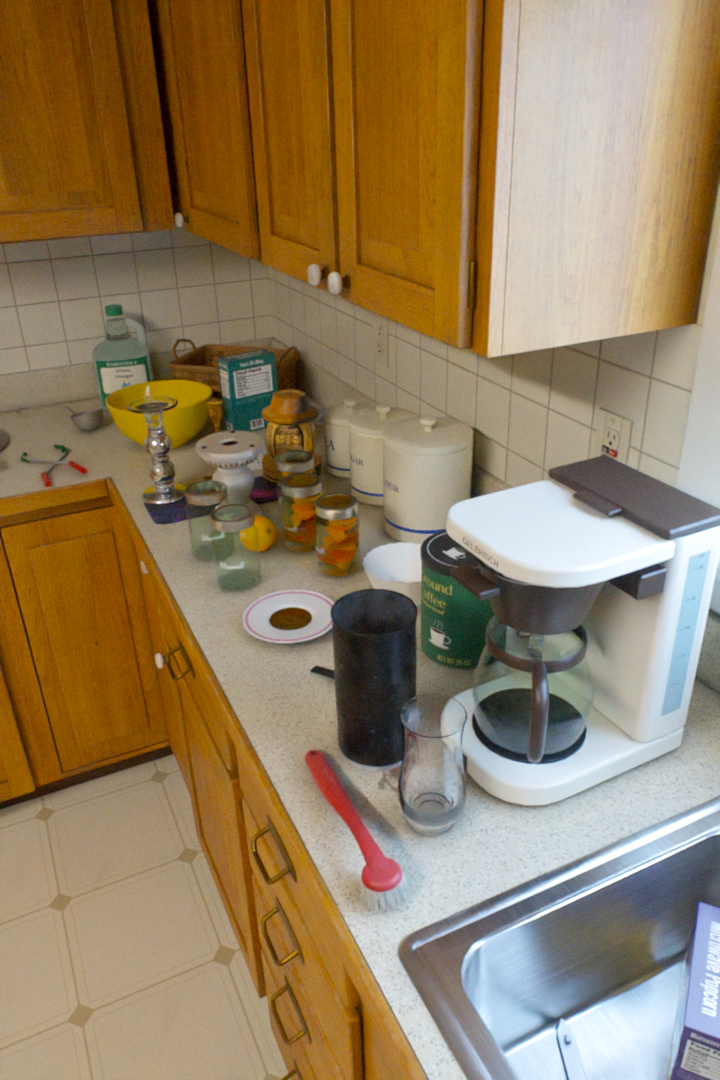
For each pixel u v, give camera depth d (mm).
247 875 1453
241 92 1414
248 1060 1613
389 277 1060
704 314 1036
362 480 1669
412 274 1020
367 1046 991
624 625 961
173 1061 1615
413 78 908
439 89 866
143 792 2253
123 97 1808
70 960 1813
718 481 1052
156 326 2363
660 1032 904
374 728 984
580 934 875
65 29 1714
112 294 2277
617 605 964
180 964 1798
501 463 1523
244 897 1490
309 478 1492
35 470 1895
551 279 927
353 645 935
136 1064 1612
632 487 945
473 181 871
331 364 2156
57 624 1972
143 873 2014
